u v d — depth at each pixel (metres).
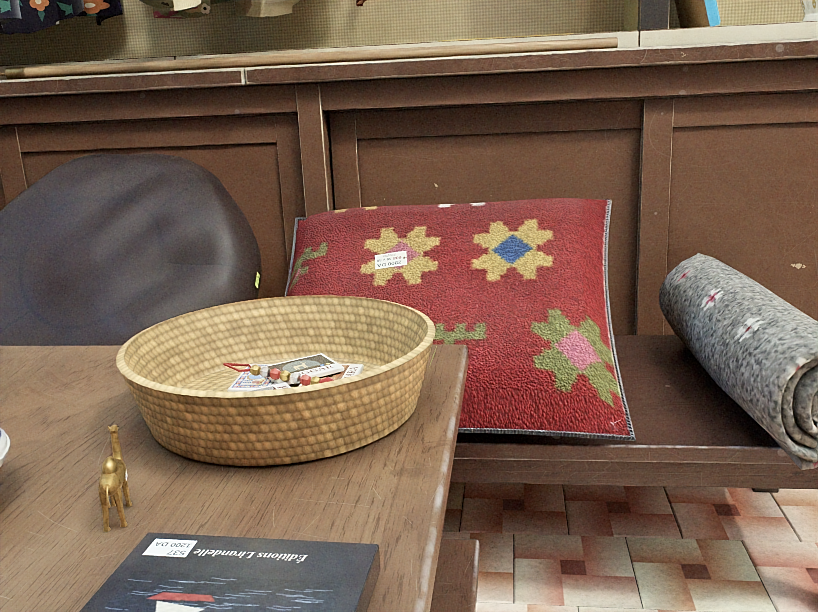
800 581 1.254
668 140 1.519
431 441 0.559
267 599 0.367
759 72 1.444
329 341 0.729
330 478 0.513
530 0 1.928
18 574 0.424
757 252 1.563
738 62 1.444
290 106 1.569
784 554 1.326
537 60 1.454
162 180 1.310
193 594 0.374
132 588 0.380
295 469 0.527
